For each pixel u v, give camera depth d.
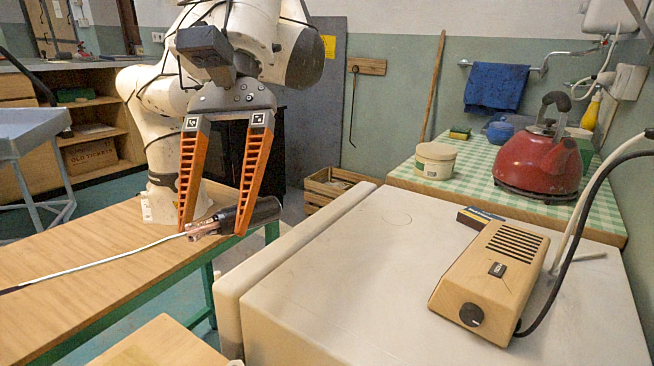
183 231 0.341
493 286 0.407
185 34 0.322
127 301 0.637
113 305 0.610
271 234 1.009
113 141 2.790
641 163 0.676
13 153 1.301
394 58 1.976
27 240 0.776
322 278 0.509
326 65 2.209
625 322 0.449
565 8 1.483
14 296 0.615
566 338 0.421
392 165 2.219
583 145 0.900
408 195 0.790
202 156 0.382
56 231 0.814
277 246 0.589
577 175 0.721
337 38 2.102
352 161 2.385
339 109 2.266
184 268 0.738
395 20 1.901
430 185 0.800
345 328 0.423
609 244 0.636
